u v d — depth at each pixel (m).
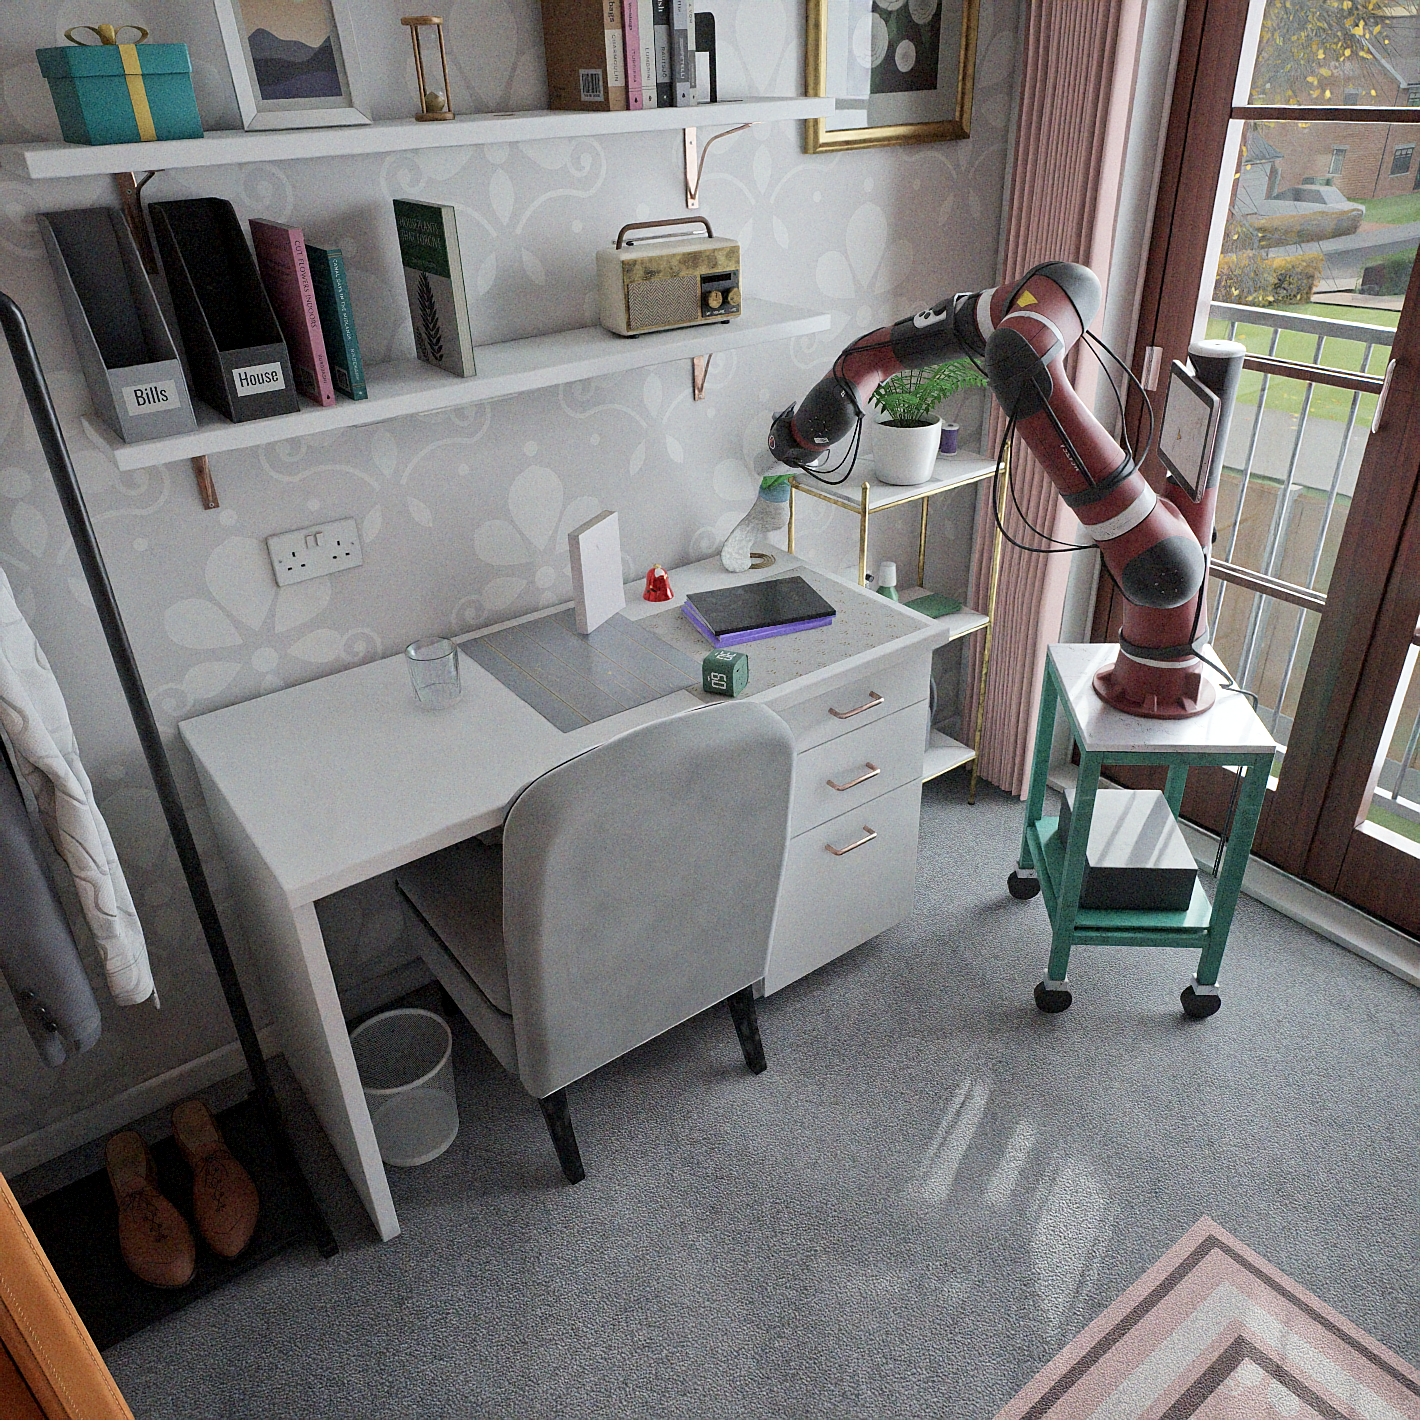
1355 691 2.272
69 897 1.860
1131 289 2.370
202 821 1.944
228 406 1.526
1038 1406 1.589
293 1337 1.715
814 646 1.984
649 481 2.211
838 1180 1.921
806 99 1.830
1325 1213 1.837
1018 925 2.459
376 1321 1.733
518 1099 2.093
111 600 1.415
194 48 1.508
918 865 2.649
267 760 1.718
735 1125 2.026
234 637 1.851
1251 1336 1.663
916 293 2.425
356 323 1.769
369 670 1.962
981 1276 1.763
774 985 2.211
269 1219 1.841
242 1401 1.636
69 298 1.460
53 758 1.203
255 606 1.852
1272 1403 1.581
